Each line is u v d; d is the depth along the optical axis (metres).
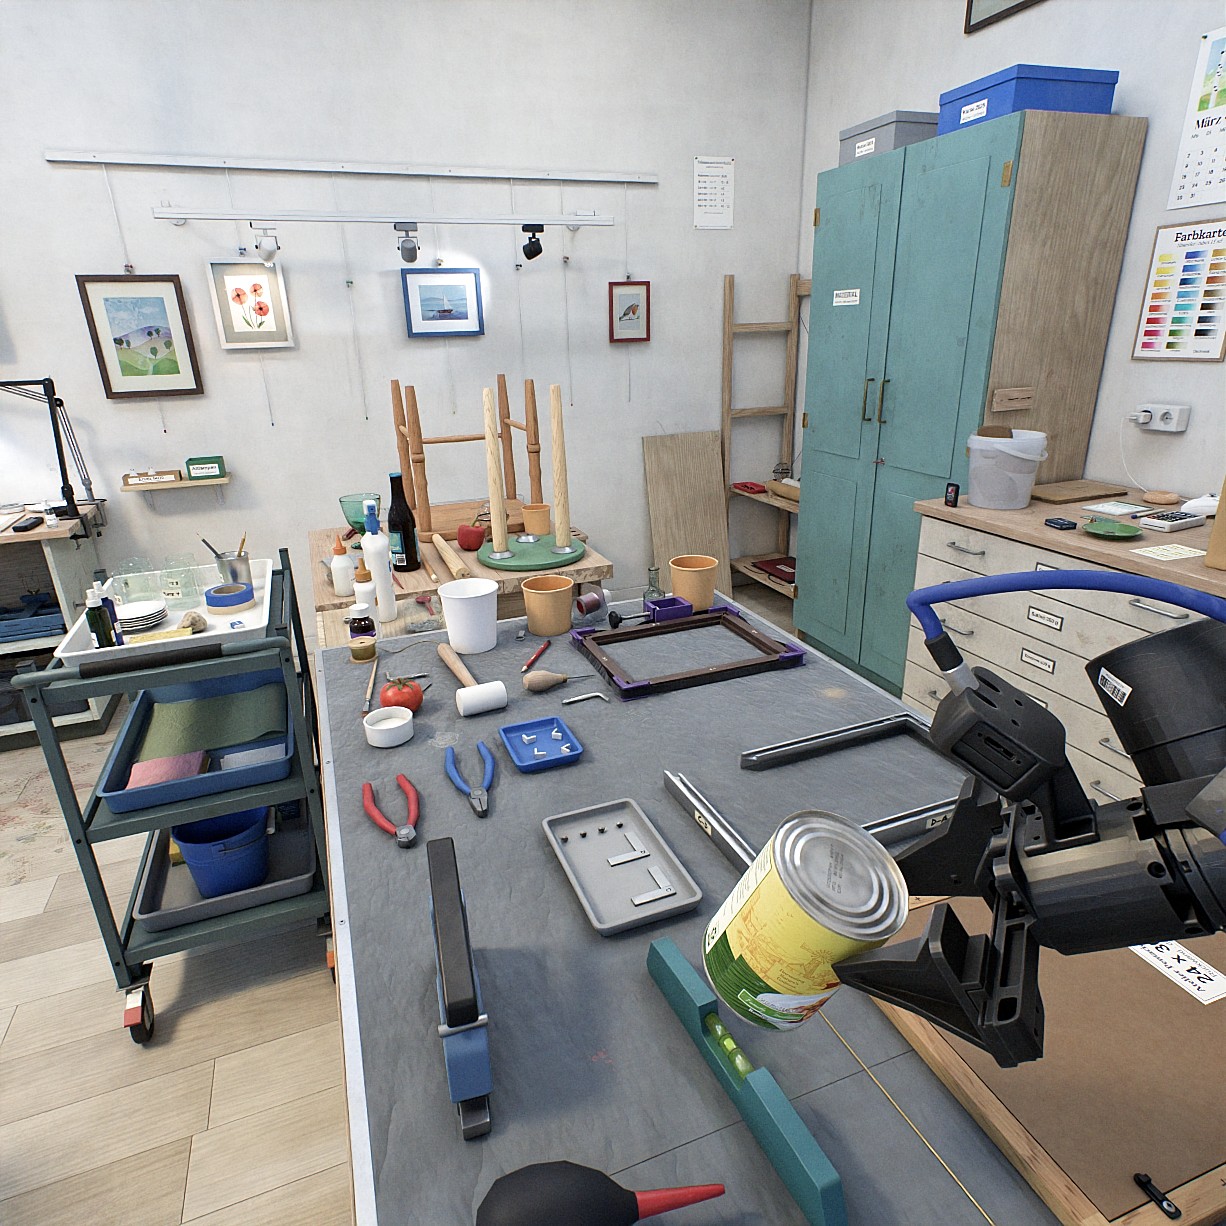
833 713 1.048
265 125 2.978
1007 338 2.353
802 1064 0.558
